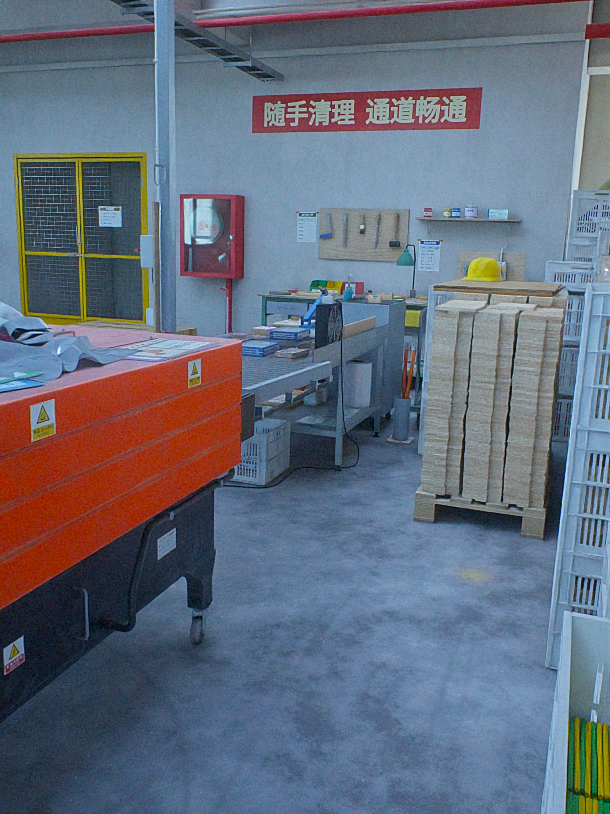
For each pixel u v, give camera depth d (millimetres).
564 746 885
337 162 7366
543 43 6538
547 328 3230
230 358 2171
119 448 1675
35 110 8425
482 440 3393
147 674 2240
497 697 2183
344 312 5131
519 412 3342
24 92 8428
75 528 1556
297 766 1867
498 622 2622
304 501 3786
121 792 1760
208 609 2646
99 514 1632
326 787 1799
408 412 4944
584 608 2265
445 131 6961
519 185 6833
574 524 2225
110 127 8144
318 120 7345
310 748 1936
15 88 8457
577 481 2197
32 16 7026
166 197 3606
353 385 4863
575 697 1231
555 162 6692
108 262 10772
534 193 6803
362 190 7336
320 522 3508
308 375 3250
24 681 1580
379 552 3187
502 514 3693
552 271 4934
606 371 2110
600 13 7730
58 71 8227
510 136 6778
